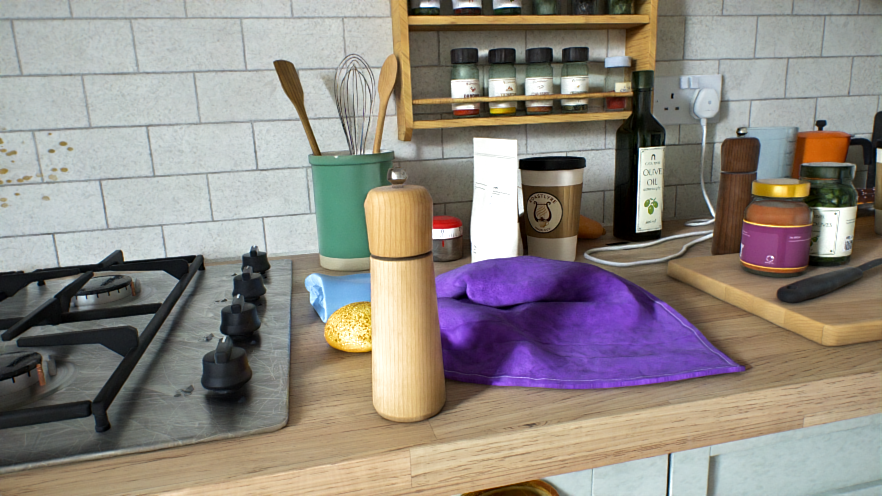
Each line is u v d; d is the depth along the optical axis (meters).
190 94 0.860
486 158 0.768
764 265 0.647
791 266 0.638
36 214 0.845
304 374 0.500
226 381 0.450
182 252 0.904
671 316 0.559
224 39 0.855
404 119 0.873
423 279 0.400
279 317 0.629
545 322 0.534
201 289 0.746
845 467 0.545
